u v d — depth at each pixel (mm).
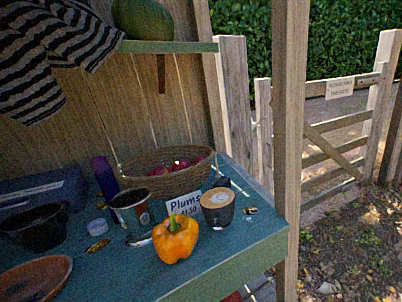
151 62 736
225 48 868
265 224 518
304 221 1663
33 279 422
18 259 469
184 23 752
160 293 383
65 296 393
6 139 629
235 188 658
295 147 474
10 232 431
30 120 456
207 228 512
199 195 562
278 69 413
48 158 682
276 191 542
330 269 1304
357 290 1210
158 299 375
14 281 422
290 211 540
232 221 531
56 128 669
